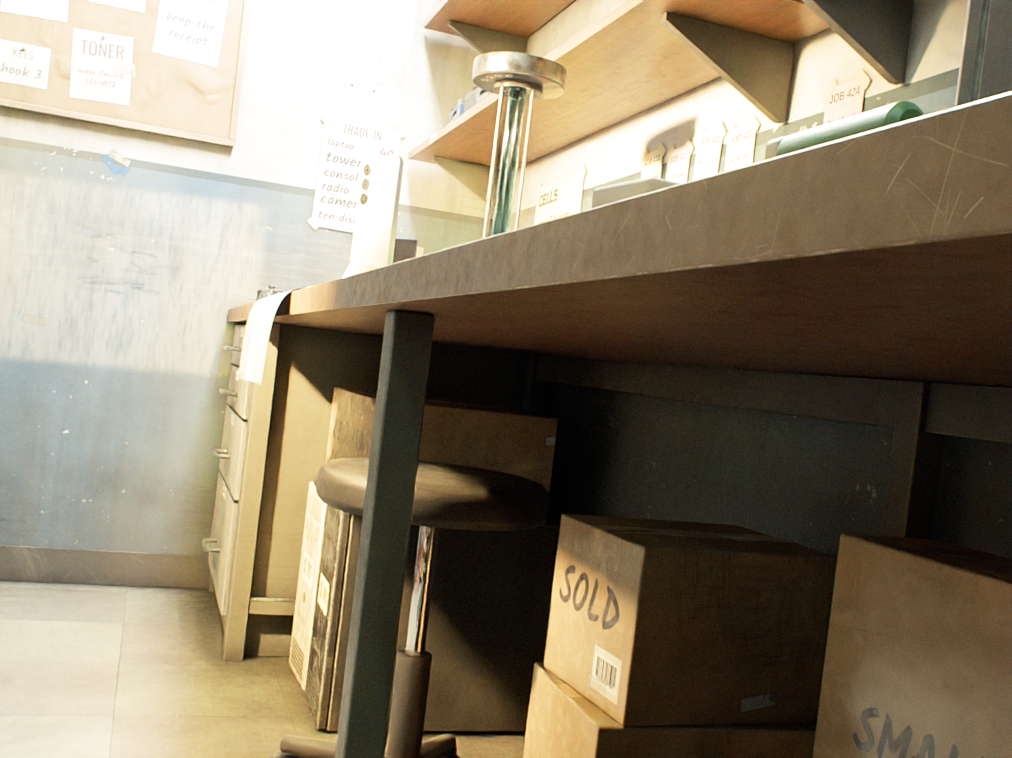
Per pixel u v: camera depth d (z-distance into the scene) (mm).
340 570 1842
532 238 544
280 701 1998
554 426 1948
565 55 1798
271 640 2276
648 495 1916
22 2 2573
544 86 1778
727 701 1202
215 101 2732
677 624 1170
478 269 630
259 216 2798
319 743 1573
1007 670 849
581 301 621
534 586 1955
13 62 2574
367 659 991
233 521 2257
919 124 270
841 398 1330
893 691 971
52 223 2637
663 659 1166
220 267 2774
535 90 1770
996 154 243
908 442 1191
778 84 1597
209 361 2778
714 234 364
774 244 328
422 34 2911
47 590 2608
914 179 269
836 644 1055
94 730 1748
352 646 1000
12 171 2601
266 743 1780
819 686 1249
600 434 2145
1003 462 1137
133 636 2306
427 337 992
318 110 2832
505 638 1943
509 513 1367
